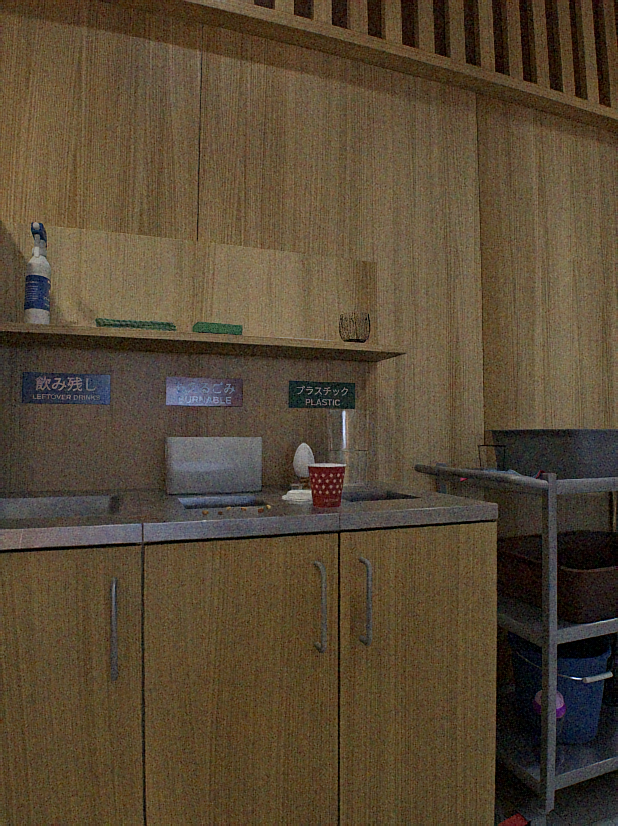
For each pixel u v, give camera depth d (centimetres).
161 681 80.5
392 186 160.3
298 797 87.0
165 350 132.4
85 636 77.2
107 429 128.6
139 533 80.2
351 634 91.4
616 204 192.4
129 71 135.3
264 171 146.7
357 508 97.0
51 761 74.7
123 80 134.7
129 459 130.0
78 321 127.3
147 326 117.2
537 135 180.9
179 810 80.5
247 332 141.3
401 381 158.6
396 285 159.3
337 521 91.1
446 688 97.3
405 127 162.8
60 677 75.7
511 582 147.7
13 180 125.2
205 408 136.8
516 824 111.1
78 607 77.0
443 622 97.6
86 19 132.0
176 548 82.1
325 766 88.8
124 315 130.9
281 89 149.4
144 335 115.1
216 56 143.3
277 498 111.7
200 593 83.1
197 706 82.1
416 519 96.3
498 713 148.1
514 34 170.7
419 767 94.9
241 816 83.7
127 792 78.0
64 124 129.5
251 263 142.4
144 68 136.6
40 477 123.1
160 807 79.5
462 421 165.3
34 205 126.6
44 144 127.8
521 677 139.1
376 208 158.1
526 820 111.6
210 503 114.1
